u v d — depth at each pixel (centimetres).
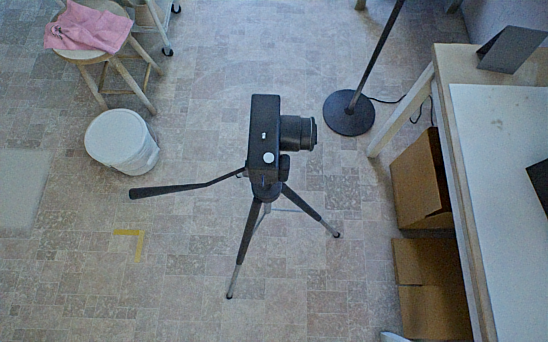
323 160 155.5
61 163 151.9
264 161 42.4
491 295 65.8
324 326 129.6
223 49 177.8
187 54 176.1
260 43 179.9
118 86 167.8
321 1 192.2
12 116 160.1
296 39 181.5
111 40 119.7
